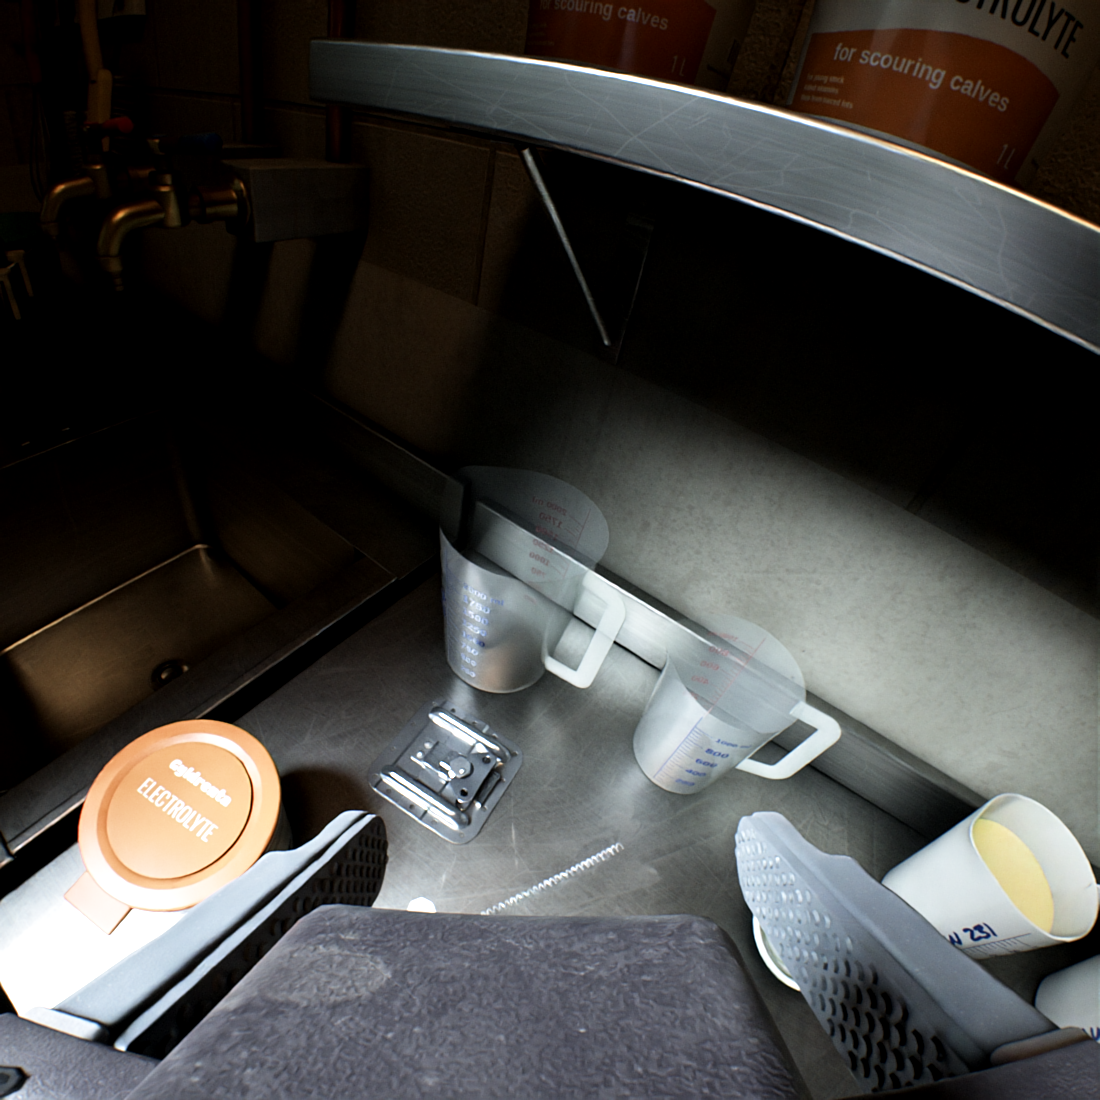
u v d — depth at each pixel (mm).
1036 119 142
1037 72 131
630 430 495
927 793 468
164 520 886
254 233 451
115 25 621
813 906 89
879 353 346
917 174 125
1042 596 350
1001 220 119
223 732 339
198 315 862
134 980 59
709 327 407
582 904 403
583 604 619
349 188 503
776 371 394
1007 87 136
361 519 690
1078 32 120
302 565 770
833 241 328
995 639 386
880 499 393
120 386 810
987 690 408
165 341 949
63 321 864
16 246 699
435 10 387
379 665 534
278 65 503
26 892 310
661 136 157
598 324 423
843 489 407
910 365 338
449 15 383
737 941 397
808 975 86
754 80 303
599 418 508
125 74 663
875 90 155
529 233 452
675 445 476
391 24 413
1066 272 115
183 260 808
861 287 332
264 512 765
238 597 906
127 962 63
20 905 302
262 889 89
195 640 823
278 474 724
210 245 741
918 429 354
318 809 417
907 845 484
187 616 852
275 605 911
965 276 130
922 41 138
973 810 445
